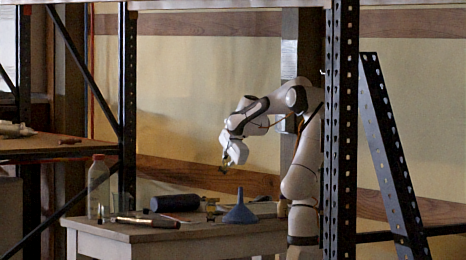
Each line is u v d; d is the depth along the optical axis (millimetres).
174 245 5359
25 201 8521
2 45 8881
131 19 7423
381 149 4381
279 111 5410
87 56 8422
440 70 5905
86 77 7255
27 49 8464
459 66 5807
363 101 4449
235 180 7242
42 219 8847
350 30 4187
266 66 6982
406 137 6103
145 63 7994
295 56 6529
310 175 5190
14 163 8057
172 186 7784
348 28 4182
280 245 5651
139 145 8082
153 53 7915
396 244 4335
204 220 5648
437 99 5927
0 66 8394
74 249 5635
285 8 6589
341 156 4198
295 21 6526
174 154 7756
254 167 7100
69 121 8579
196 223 5554
